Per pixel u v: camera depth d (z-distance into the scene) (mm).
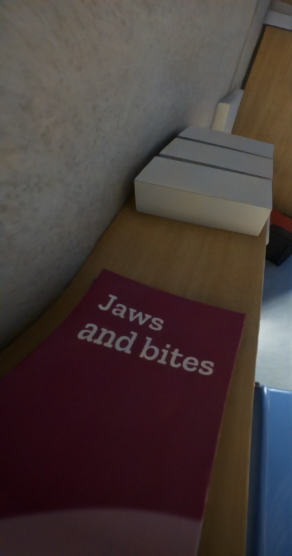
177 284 282
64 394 135
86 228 257
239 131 1811
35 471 121
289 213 2372
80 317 171
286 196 2226
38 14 127
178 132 556
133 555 114
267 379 1247
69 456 123
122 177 334
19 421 129
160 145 462
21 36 121
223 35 540
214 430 137
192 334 195
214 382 159
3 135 122
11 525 115
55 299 207
